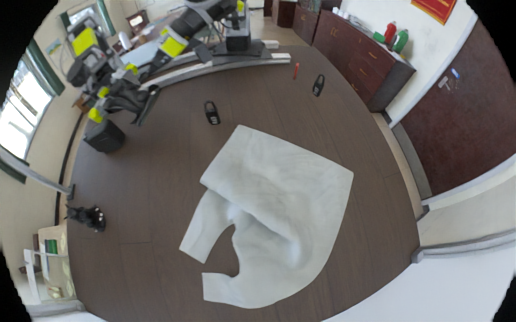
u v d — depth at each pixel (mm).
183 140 340
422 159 1129
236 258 261
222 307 226
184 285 235
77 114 1384
